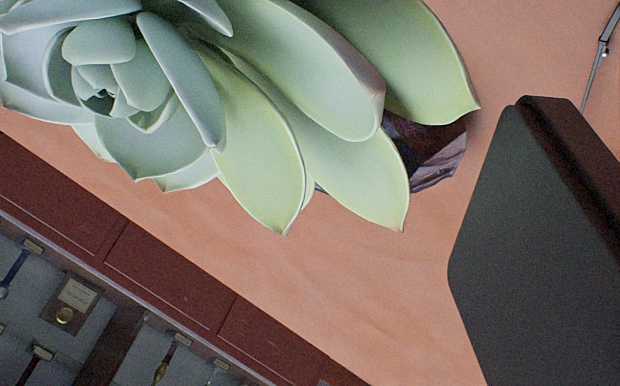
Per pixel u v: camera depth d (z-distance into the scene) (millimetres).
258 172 152
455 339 482
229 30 112
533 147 86
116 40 126
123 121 152
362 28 138
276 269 511
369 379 647
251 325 3937
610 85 239
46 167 3433
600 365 71
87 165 494
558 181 80
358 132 125
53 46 133
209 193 449
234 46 139
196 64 124
